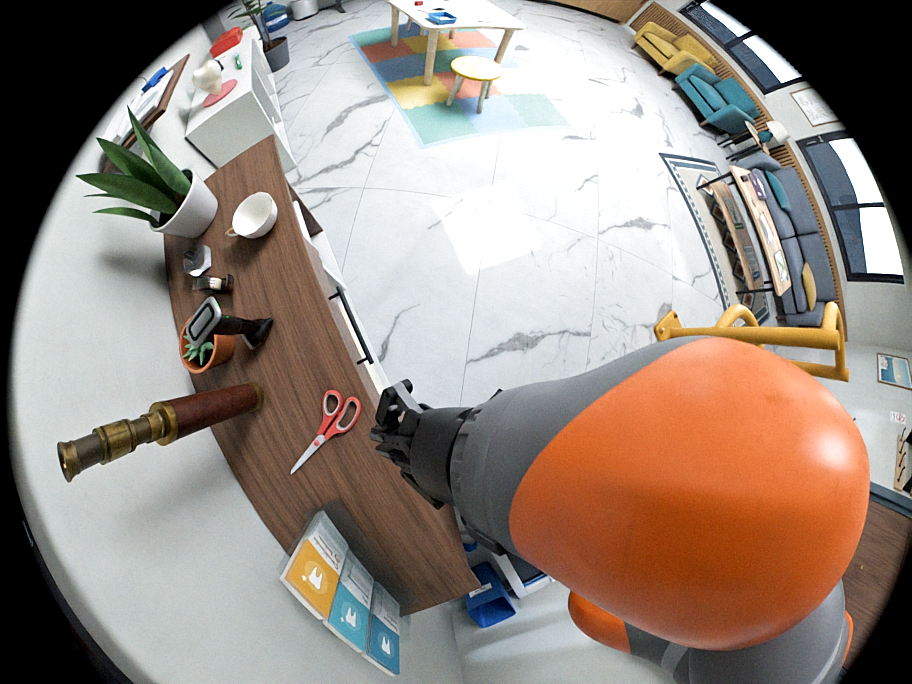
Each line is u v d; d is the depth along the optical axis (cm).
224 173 34.7
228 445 45.9
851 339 96.0
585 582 8.4
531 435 11.4
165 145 22.8
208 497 37.8
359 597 45.6
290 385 47.1
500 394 16.0
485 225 116.3
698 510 5.2
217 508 39.0
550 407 11.5
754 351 6.4
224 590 29.7
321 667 37.7
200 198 28.7
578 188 120.1
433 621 109.1
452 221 113.5
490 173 111.9
